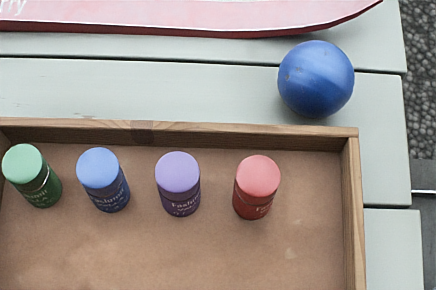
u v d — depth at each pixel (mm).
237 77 585
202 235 517
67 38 601
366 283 463
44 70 586
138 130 514
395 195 539
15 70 586
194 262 508
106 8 599
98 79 582
